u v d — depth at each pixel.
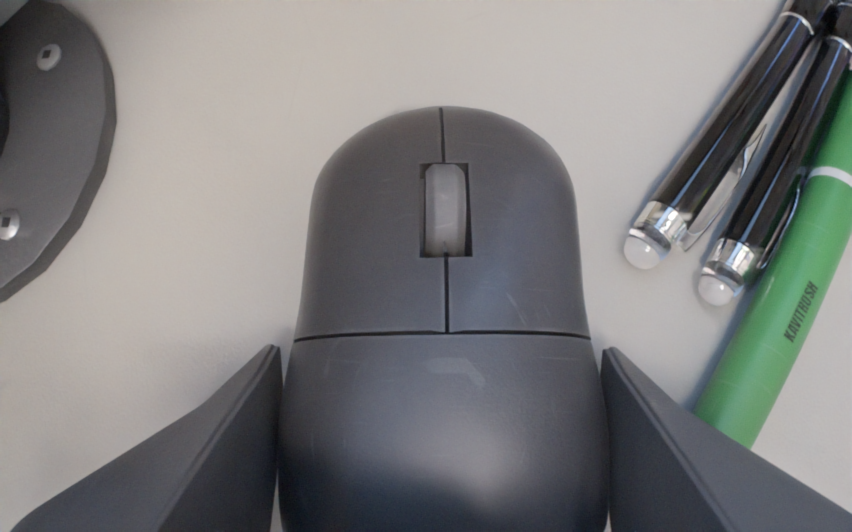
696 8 0.181
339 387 0.119
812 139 0.162
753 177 0.163
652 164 0.170
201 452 0.096
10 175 0.150
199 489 0.092
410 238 0.126
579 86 0.173
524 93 0.171
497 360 0.118
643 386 0.119
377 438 0.116
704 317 0.162
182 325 0.154
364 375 0.118
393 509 0.114
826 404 0.160
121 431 0.148
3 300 0.150
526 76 0.172
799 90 0.169
